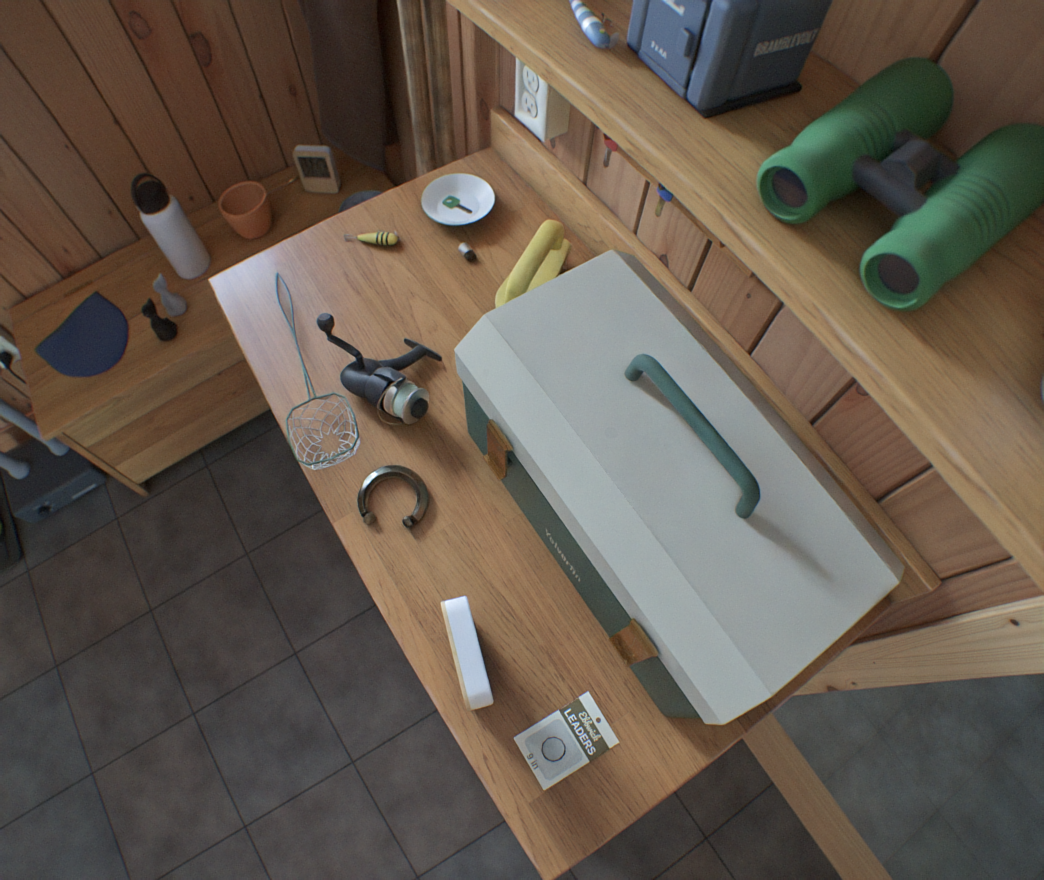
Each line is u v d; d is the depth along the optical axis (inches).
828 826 50.86
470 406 25.10
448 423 28.84
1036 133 11.81
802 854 50.03
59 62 41.35
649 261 29.35
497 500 27.27
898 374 11.69
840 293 12.54
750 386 21.59
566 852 21.40
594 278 22.49
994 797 51.42
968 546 20.78
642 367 19.34
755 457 19.49
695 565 18.06
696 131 14.68
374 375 27.54
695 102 14.60
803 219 12.68
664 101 15.18
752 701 16.74
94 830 50.97
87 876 49.39
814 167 11.87
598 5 17.23
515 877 49.90
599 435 19.85
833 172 12.20
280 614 59.74
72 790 52.35
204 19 44.79
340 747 54.58
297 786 53.06
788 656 16.88
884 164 12.04
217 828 51.34
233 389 60.00
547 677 24.15
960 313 12.36
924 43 13.89
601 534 19.44
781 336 24.74
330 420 28.95
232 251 55.92
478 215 33.53
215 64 48.23
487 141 38.69
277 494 65.02
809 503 18.82
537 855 21.37
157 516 63.97
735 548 18.25
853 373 12.40
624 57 16.03
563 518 21.32
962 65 13.43
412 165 53.75
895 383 11.61
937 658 24.27
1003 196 11.33
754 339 26.44
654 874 49.79
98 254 56.06
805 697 55.86
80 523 63.60
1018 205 11.52
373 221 34.19
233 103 52.07
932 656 24.51
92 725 54.87
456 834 51.46
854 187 12.76
